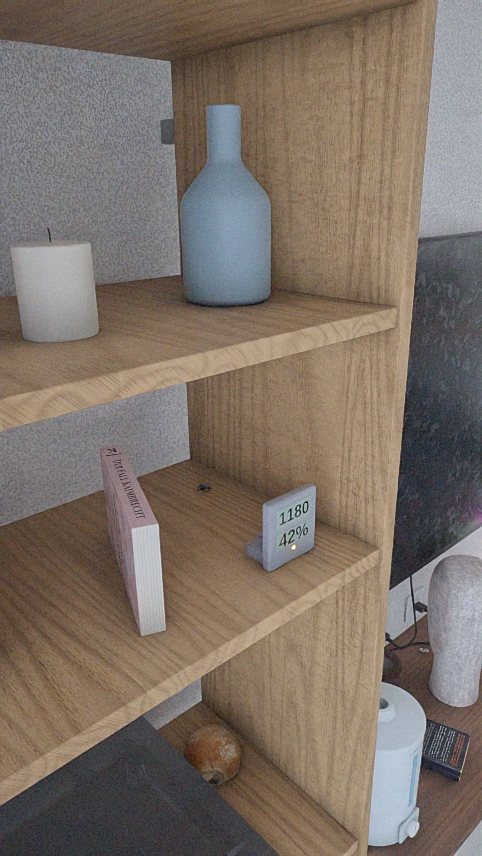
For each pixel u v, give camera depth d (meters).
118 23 0.638
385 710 1.202
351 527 0.815
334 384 0.774
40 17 0.610
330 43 0.657
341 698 0.919
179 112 0.856
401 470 1.445
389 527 0.781
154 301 0.732
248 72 0.749
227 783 1.070
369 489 0.775
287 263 0.780
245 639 0.648
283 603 0.688
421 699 1.596
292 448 0.860
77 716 0.546
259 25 0.655
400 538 1.526
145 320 0.632
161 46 0.749
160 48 0.760
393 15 0.599
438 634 1.523
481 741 1.475
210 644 0.628
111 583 0.727
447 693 1.572
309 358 0.794
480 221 1.539
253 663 1.070
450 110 1.341
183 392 1.048
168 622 0.661
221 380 0.937
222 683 1.165
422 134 0.622
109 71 0.823
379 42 0.617
